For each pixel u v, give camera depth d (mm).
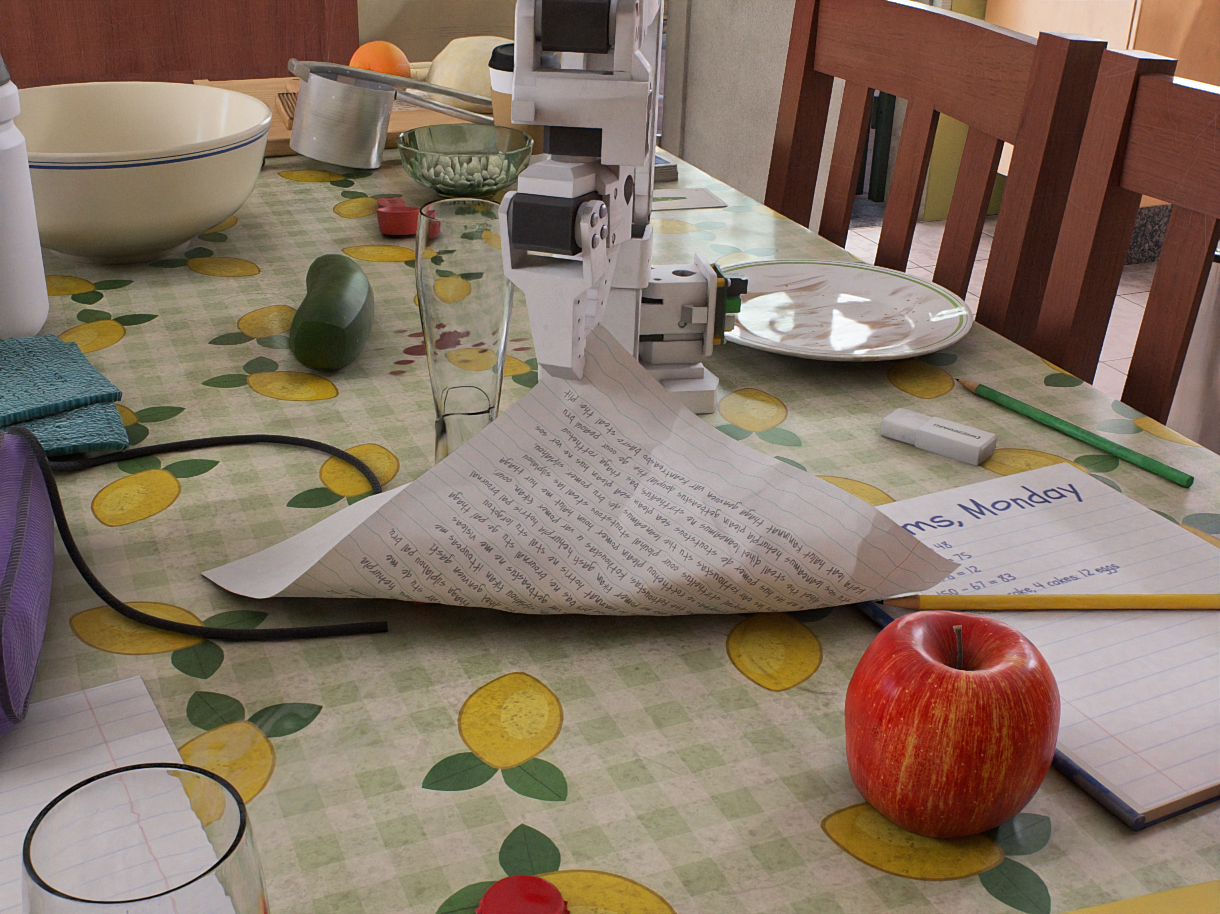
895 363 938
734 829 523
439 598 616
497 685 600
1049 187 1116
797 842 518
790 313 997
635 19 612
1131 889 501
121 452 778
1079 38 1078
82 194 986
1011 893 497
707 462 663
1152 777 546
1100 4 3348
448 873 498
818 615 657
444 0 3178
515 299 1028
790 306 1010
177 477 763
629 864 505
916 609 649
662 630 642
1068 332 1087
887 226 1335
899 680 503
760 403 873
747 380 905
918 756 498
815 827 525
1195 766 553
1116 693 595
